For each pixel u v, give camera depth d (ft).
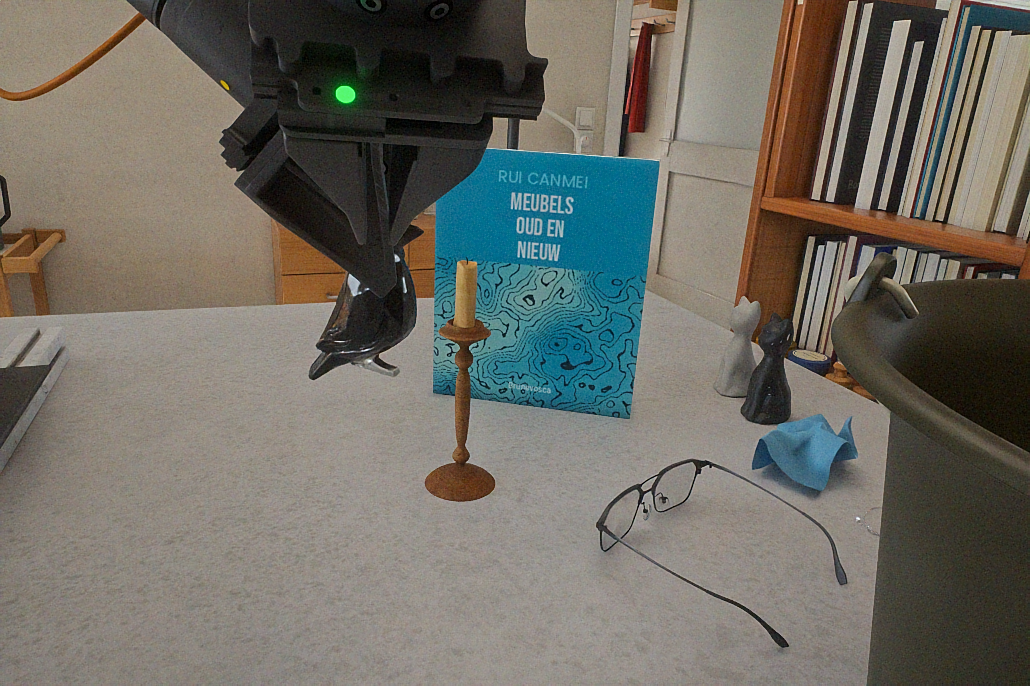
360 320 1.208
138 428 2.147
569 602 1.502
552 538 1.720
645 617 1.470
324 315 3.328
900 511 0.790
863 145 4.296
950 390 1.056
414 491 1.890
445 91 0.638
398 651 1.344
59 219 7.151
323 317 3.298
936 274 3.919
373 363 1.289
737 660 1.369
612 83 8.902
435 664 1.318
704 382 2.768
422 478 1.957
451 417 2.340
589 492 1.934
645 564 1.642
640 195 2.159
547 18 8.362
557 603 1.497
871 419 2.512
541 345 2.381
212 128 7.405
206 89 7.268
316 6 0.608
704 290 12.785
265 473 1.937
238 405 2.340
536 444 2.189
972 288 1.089
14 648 1.300
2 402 1.922
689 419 2.428
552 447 2.175
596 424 2.350
